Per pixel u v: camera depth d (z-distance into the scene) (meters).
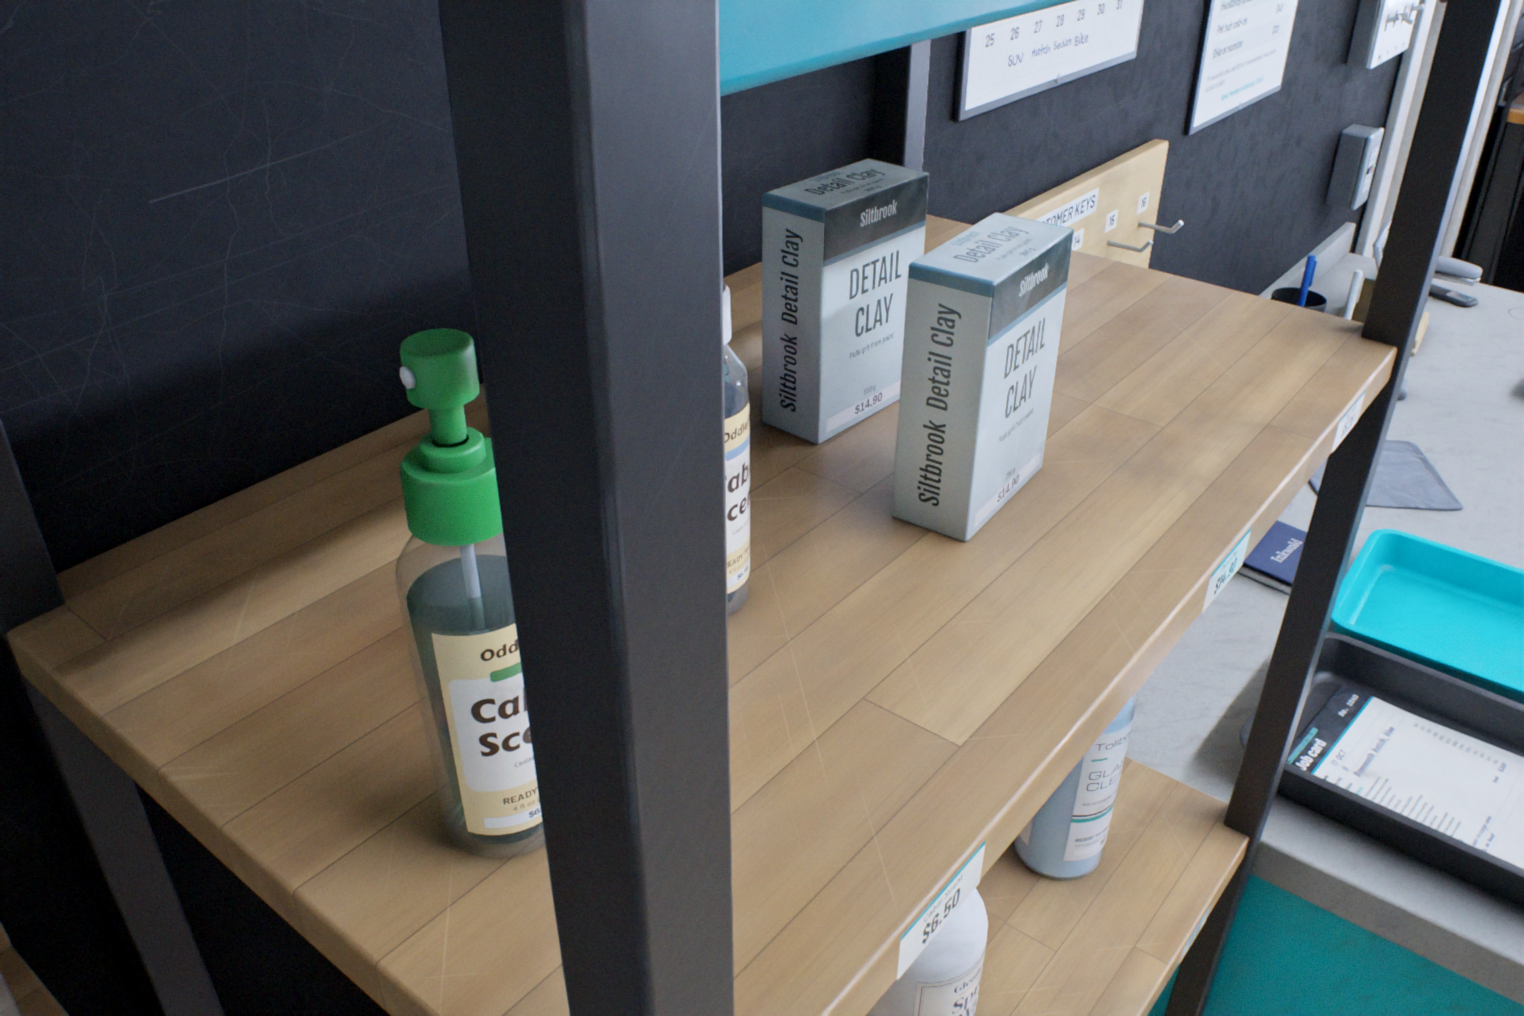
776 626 0.441
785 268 0.525
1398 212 0.627
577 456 0.162
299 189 0.500
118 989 0.561
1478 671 1.013
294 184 0.498
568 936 0.227
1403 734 0.995
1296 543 1.225
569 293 0.149
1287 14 1.395
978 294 0.435
